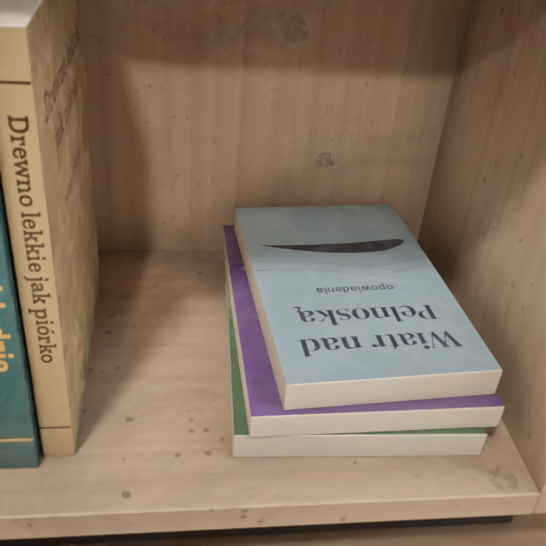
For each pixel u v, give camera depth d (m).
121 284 0.531
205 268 0.557
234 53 0.491
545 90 0.390
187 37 0.481
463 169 0.501
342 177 0.555
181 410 0.427
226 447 0.406
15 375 0.345
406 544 0.440
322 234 0.510
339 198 0.565
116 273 0.542
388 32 0.495
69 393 0.372
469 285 0.491
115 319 0.495
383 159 0.550
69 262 0.372
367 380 0.385
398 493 0.388
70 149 0.376
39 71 0.289
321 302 0.441
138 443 0.403
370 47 0.499
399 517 0.393
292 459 0.402
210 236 0.572
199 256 0.571
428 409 0.396
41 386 0.362
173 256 0.568
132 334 0.483
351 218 0.533
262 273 0.463
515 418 0.425
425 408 0.396
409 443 0.404
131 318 0.498
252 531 0.434
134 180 0.537
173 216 0.558
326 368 0.389
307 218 0.528
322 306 0.437
